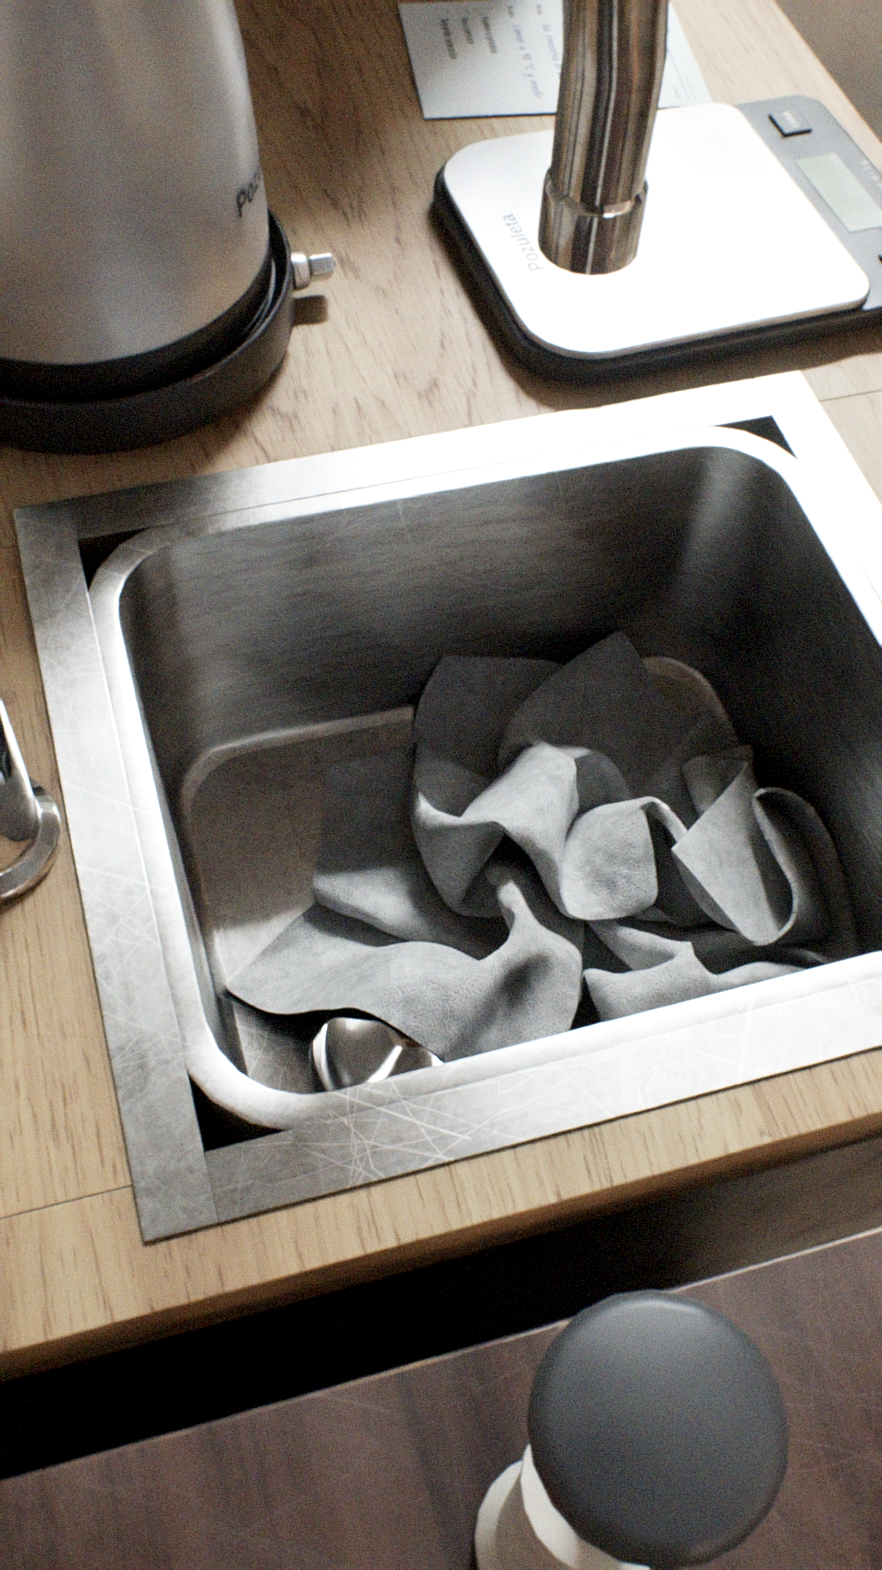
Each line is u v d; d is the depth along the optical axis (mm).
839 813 621
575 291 640
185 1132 448
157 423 589
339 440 613
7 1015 468
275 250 635
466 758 688
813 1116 460
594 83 321
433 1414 408
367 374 636
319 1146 447
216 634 628
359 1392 410
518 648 693
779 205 680
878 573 582
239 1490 395
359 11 792
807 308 640
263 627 633
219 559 594
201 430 614
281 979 620
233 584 608
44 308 545
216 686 654
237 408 621
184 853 652
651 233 664
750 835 638
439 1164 446
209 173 538
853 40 1766
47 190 509
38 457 602
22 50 472
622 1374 248
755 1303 428
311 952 630
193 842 660
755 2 813
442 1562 388
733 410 630
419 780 647
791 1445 407
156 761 602
